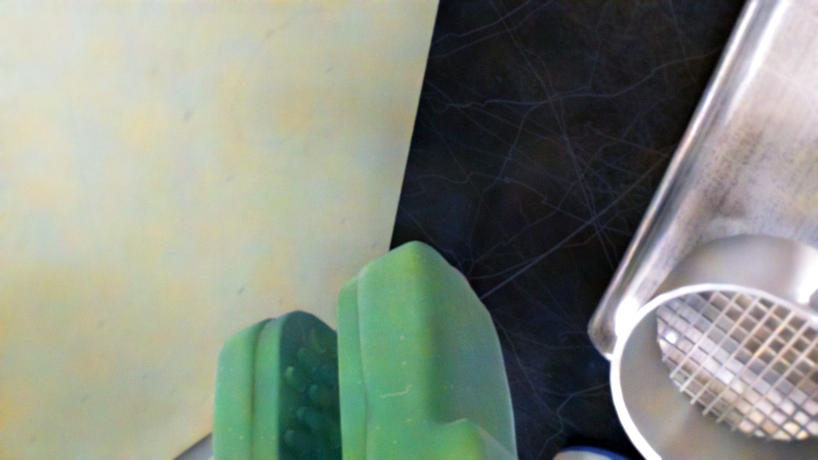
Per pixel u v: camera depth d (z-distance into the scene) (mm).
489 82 269
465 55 270
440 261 98
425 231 332
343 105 257
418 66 280
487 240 310
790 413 251
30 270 188
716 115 215
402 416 80
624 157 249
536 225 289
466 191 304
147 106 189
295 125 243
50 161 174
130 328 236
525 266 304
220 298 267
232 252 257
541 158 272
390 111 284
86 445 252
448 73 279
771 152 211
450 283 97
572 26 237
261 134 232
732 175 223
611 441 324
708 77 216
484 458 73
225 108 212
